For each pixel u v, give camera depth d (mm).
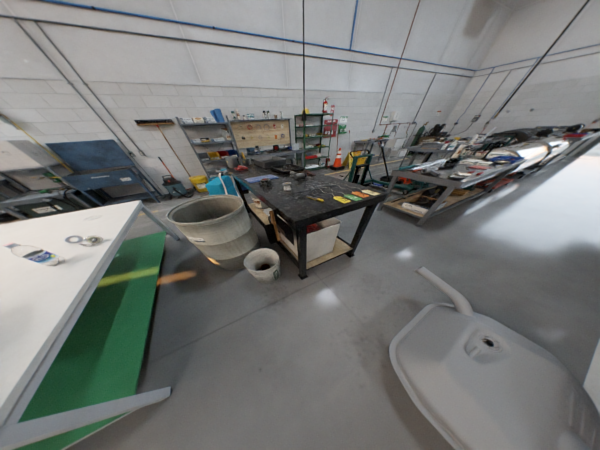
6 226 1260
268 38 2815
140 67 2417
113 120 2652
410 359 759
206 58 2650
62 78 2186
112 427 769
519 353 710
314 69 3437
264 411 788
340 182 1291
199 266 1669
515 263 1491
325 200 996
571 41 4209
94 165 2847
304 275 1440
